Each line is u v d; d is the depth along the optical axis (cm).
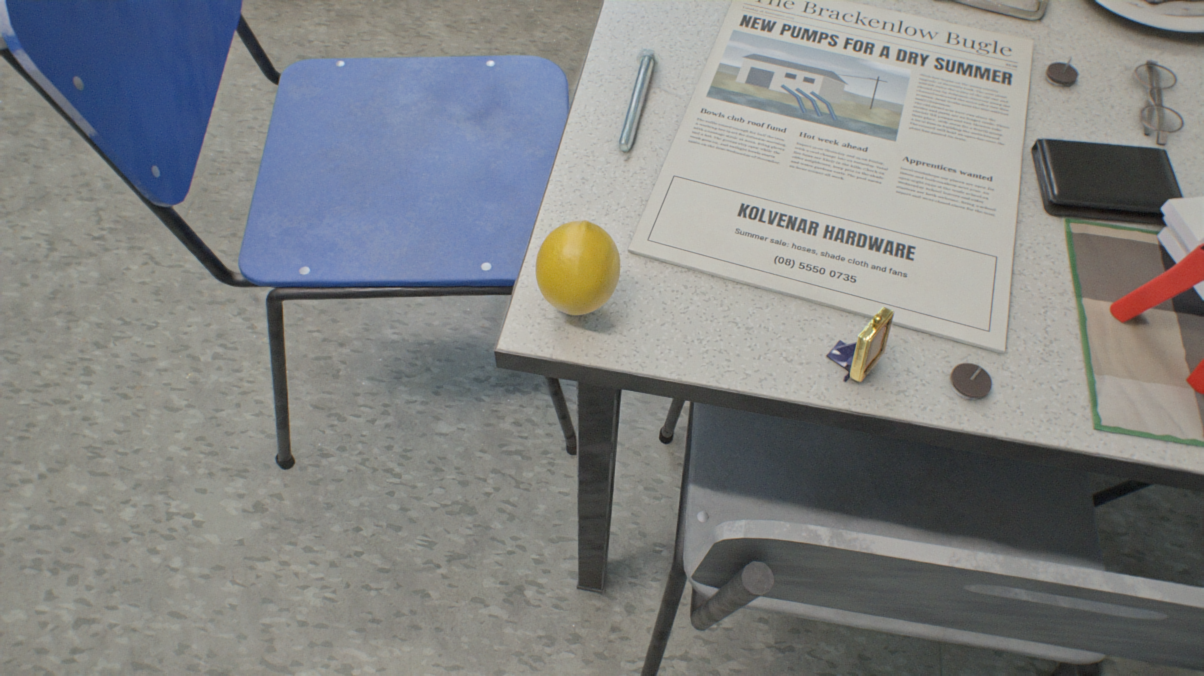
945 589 51.5
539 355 59.4
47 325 145.1
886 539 45.4
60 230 156.8
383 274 97.2
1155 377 60.0
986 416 57.8
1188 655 59.1
